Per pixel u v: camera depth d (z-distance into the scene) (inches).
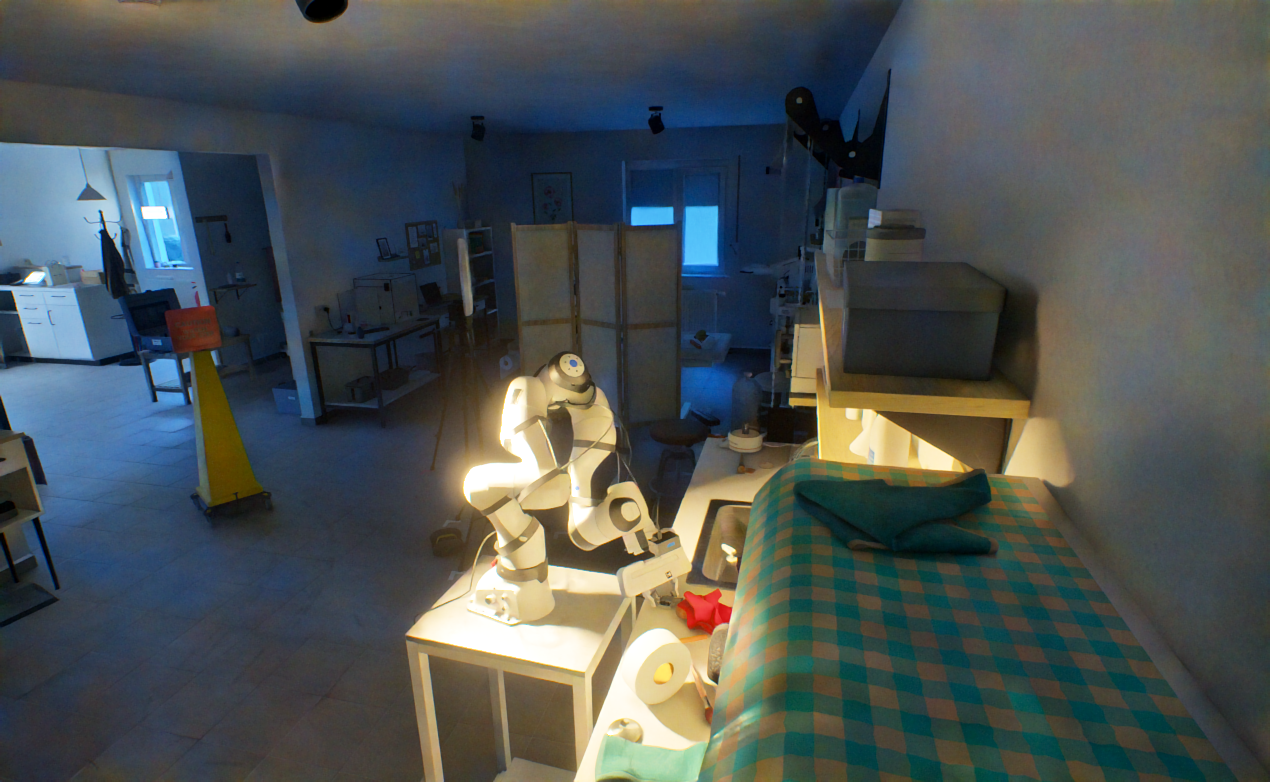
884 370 35.78
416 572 140.78
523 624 65.23
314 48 110.82
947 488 26.96
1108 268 24.55
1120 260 23.66
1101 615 20.45
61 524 164.37
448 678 110.31
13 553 141.72
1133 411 22.12
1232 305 17.39
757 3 88.08
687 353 205.12
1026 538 24.86
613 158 300.63
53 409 252.05
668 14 92.95
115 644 120.36
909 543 23.78
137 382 285.50
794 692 17.47
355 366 248.05
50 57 113.84
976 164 44.67
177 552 150.52
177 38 101.56
